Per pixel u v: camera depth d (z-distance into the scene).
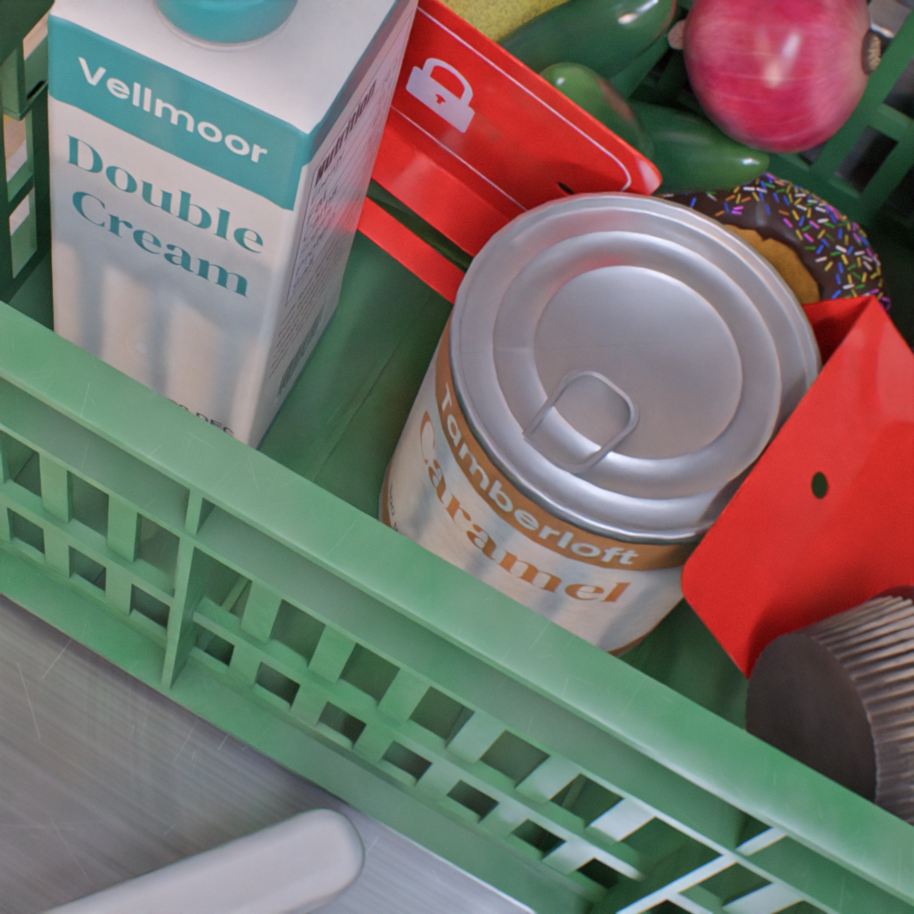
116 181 0.417
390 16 0.384
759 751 0.331
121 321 0.478
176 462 0.353
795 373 0.428
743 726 0.497
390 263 0.570
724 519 0.395
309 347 0.531
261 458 0.355
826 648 0.359
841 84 0.485
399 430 0.540
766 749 0.331
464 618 0.341
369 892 0.476
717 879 0.475
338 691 0.437
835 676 0.356
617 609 0.447
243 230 0.407
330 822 0.446
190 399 0.498
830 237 0.547
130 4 0.372
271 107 0.364
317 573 0.374
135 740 0.493
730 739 0.332
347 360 0.551
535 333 0.426
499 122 0.476
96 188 0.425
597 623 0.457
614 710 0.333
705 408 0.421
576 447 0.413
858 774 0.349
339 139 0.394
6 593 0.500
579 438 0.413
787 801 0.326
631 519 0.404
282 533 0.347
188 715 0.498
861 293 0.536
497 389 0.418
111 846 0.477
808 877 0.348
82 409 0.357
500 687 0.364
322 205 0.416
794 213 0.552
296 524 0.348
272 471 0.354
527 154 0.481
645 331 0.431
